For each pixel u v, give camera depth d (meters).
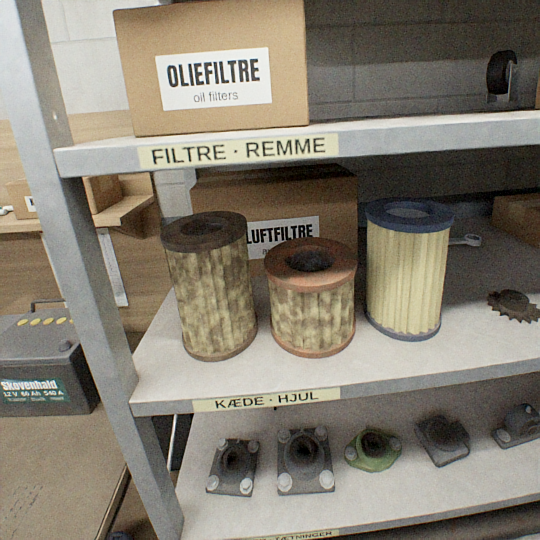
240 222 0.411
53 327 0.656
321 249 0.465
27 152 0.253
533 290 0.493
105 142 0.309
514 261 0.591
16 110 0.243
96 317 0.303
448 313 0.458
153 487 0.384
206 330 0.384
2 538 0.402
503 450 0.524
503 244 0.667
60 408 0.604
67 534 0.412
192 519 0.458
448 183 0.822
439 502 0.458
